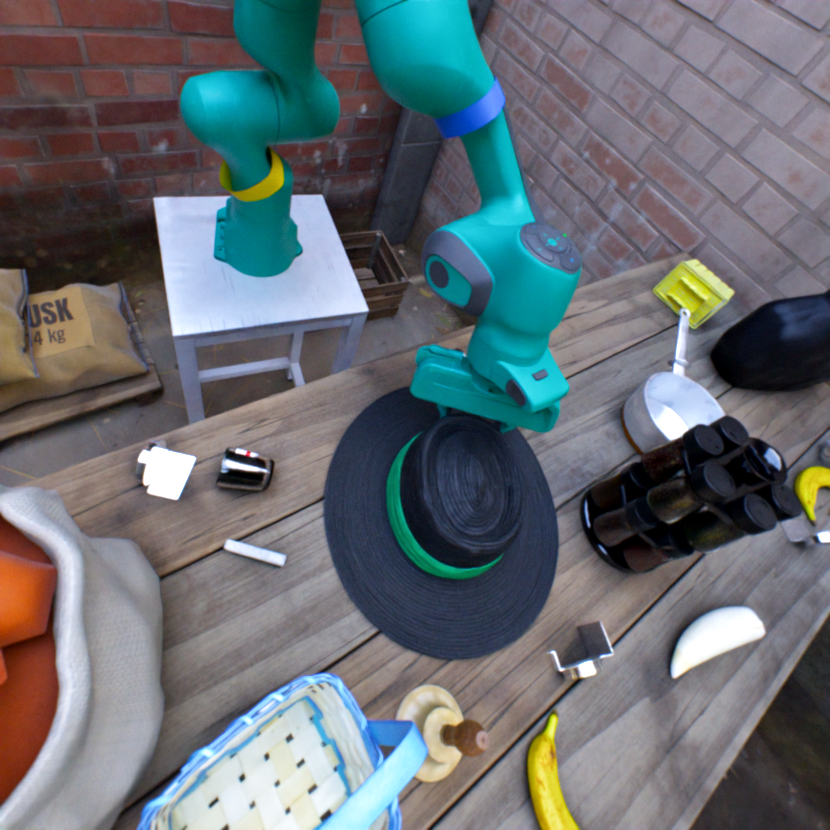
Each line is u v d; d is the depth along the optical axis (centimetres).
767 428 97.1
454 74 46.5
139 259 180.7
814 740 142.4
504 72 169.5
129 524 56.3
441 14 43.7
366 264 231.1
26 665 28.8
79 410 147.8
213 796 44.5
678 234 134.8
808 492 86.5
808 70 102.8
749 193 118.1
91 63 124.7
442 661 56.9
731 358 97.8
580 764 54.6
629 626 65.6
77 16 115.7
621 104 138.1
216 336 90.4
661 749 57.7
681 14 119.6
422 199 230.6
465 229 52.1
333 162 193.0
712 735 60.2
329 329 205.2
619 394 91.2
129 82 132.9
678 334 92.8
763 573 76.4
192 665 50.3
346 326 106.9
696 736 59.6
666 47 124.3
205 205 107.0
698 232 130.3
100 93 131.1
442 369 60.7
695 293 107.8
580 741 55.9
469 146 57.5
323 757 48.5
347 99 173.4
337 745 47.5
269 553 57.5
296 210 114.4
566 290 47.5
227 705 49.2
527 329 50.2
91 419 156.6
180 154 156.7
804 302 89.6
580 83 146.7
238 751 46.2
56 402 147.3
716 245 127.6
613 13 133.2
